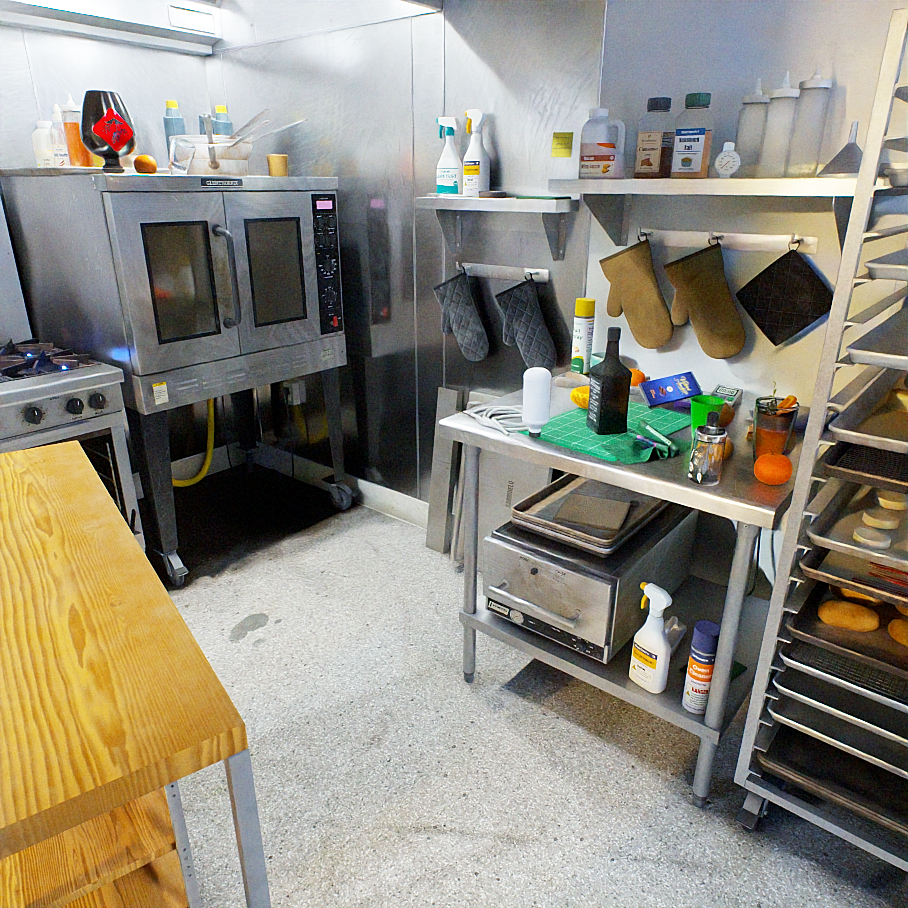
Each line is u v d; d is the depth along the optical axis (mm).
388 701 2148
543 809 1778
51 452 1424
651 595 1736
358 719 2075
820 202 1853
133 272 2278
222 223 2485
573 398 1964
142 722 709
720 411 1703
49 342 2785
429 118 2563
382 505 3369
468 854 1657
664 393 2005
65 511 1166
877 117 1123
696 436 1466
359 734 2018
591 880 1596
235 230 2532
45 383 2209
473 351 2647
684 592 2239
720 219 2025
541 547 1932
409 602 2658
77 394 2321
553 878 1601
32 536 1083
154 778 665
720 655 1608
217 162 2641
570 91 2197
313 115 2929
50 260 2560
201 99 3300
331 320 3001
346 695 2172
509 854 1658
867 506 1569
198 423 3703
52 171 2344
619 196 2154
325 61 2801
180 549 3038
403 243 2817
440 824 1735
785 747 1660
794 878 1603
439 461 2932
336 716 2086
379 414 3208
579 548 1914
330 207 2851
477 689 2200
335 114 2849
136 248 2267
